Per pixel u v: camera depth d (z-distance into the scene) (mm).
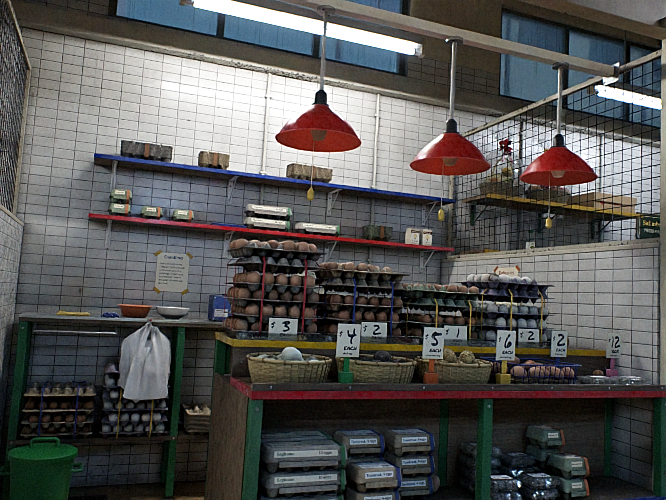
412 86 3800
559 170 2379
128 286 3192
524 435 2326
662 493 2207
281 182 3389
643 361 2385
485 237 4011
